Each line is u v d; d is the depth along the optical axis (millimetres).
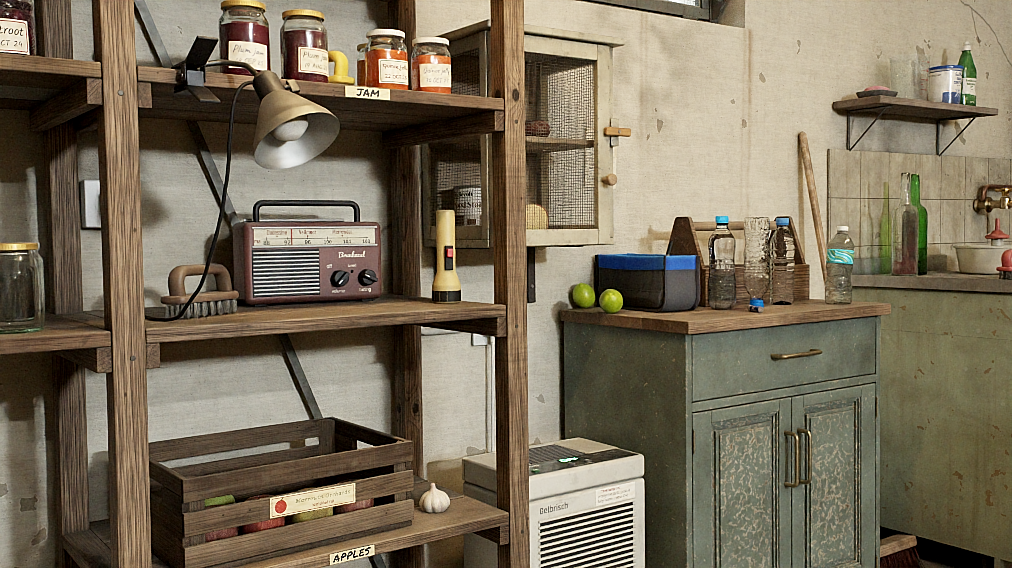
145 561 1381
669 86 2579
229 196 1893
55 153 1646
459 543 2237
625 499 2040
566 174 2384
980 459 2691
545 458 2051
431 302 1817
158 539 1531
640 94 2519
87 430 1756
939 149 3341
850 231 3046
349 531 1603
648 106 2537
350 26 2032
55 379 1672
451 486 2219
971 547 2724
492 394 2243
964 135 3429
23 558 1704
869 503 2435
